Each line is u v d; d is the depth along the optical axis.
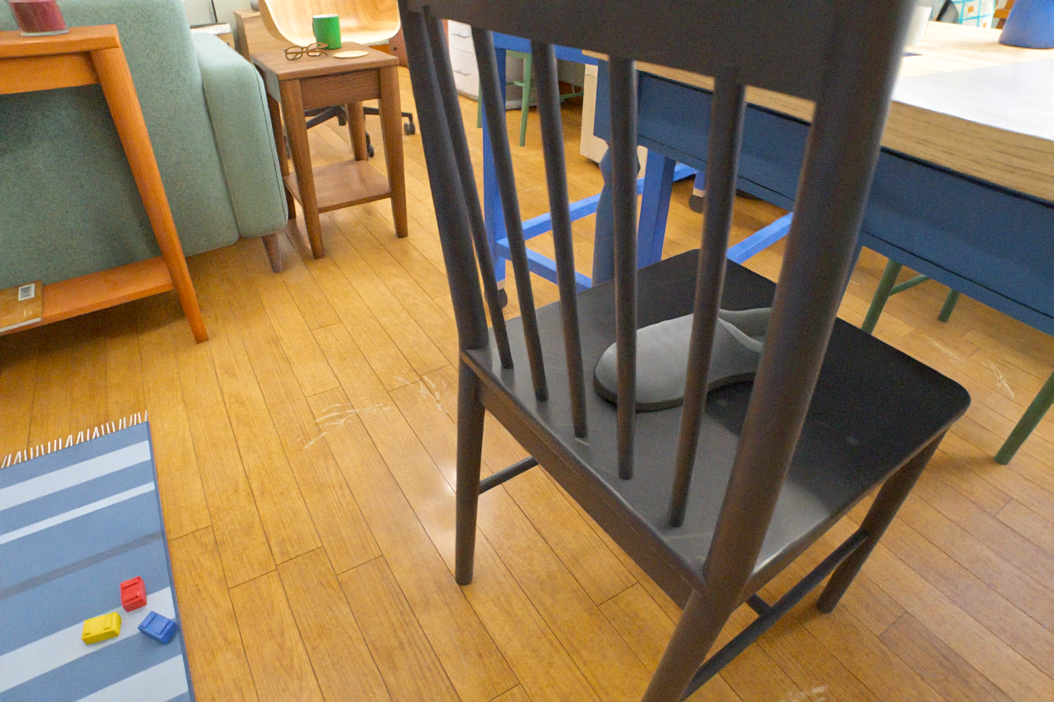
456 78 3.459
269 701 0.763
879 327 1.537
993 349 1.463
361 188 1.840
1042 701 0.764
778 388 0.290
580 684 0.797
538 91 0.343
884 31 0.179
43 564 0.911
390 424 1.219
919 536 0.992
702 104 0.688
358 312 1.556
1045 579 0.917
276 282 1.681
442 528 1.013
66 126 1.209
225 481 1.082
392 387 1.313
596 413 0.583
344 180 1.899
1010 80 0.571
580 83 3.314
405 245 1.869
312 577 0.926
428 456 1.149
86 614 0.844
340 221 2.018
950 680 0.787
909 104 0.455
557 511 1.047
